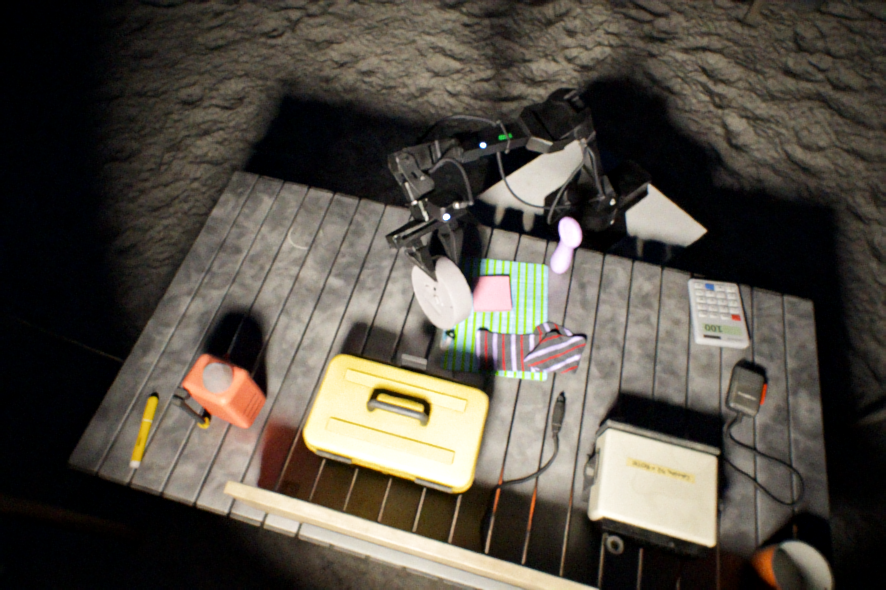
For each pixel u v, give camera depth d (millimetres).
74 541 1577
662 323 1116
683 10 2808
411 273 1165
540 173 1454
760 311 1132
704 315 1104
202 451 980
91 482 1656
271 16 2738
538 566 898
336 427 890
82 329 1899
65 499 1632
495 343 1084
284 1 2798
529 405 1029
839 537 1611
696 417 1022
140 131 2351
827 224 2162
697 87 2532
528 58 2613
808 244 2115
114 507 1623
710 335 1082
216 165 2265
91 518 1332
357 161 2286
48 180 2215
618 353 1083
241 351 1073
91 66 2544
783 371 1069
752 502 951
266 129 2367
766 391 1048
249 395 938
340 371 940
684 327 1112
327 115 2412
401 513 934
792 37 2716
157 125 2369
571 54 2631
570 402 1033
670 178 2265
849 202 2217
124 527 1477
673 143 2360
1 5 2751
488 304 1117
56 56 2573
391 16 2751
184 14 2736
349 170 2262
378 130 2373
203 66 2554
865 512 1645
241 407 925
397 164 907
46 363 1837
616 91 2512
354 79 2526
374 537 761
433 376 959
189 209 2154
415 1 2813
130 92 2465
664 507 858
